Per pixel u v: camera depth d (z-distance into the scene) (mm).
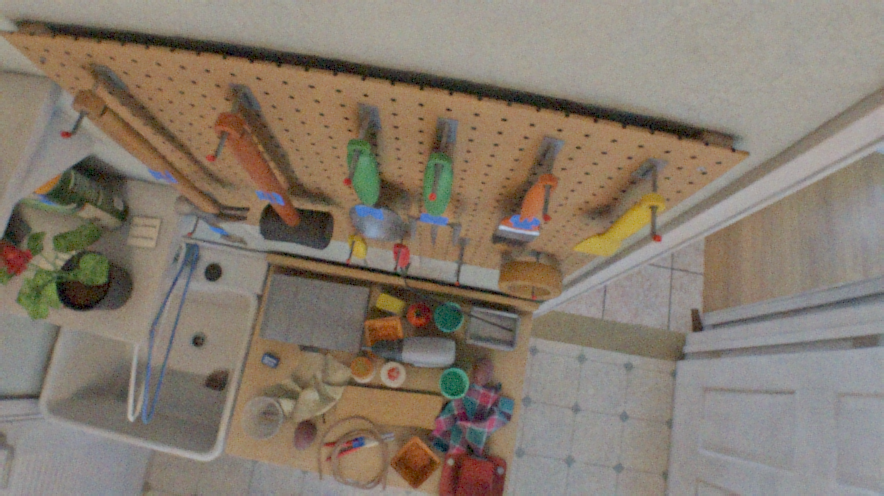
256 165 506
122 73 463
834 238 2443
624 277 2340
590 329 2263
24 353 1250
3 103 526
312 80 425
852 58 302
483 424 1246
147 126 586
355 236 782
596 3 310
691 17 304
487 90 433
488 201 638
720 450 1778
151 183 903
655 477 2108
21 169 515
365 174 473
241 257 1419
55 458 1438
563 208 614
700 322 2277
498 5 329
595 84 395
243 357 1350
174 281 1064
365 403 1293
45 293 835
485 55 385
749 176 478
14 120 520
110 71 459
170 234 880
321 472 1261
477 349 1361
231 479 2036
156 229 876
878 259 2425
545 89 415
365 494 2046
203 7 380
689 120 416
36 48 435
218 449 1281
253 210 892
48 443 1386
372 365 1297
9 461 1160
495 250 864
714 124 414
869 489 1108
